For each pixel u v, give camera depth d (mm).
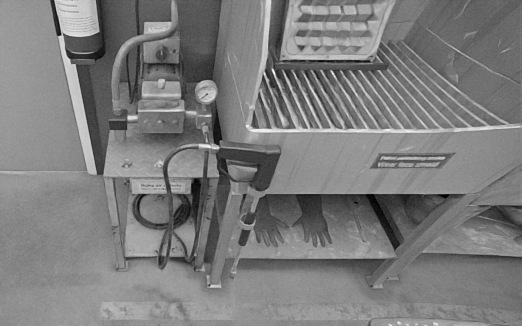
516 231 1527
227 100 1167
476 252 1453
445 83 1168
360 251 1380
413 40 1334
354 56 1243
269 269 1589
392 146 935
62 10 1187
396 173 1012
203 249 1461
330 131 901
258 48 808
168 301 1484
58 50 1469
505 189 1124
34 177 1974
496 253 1453
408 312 1457
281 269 1590
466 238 1498
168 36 1084
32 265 1599
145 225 1603
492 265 1615
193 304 1475
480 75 1096
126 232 1589
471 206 1185
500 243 1485
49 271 1578
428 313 1456
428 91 1139
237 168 944
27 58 1495
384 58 1299
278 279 1556
